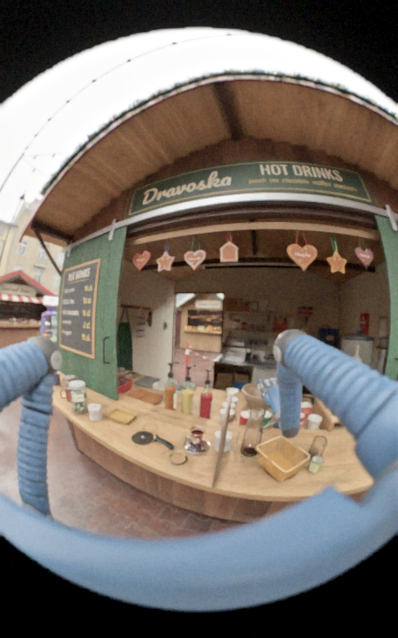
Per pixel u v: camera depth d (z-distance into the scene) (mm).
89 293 988
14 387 167
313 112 289
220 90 329
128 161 773
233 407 897
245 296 2896
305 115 339
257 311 2627
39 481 139
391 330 435
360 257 588
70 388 678
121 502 754
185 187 802
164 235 922
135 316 2290
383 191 408
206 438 661
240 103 425
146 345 2558
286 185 616
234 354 2500
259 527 55
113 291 920
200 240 2118
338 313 2325
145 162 829
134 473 945
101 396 947
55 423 1501
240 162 692
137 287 2290
